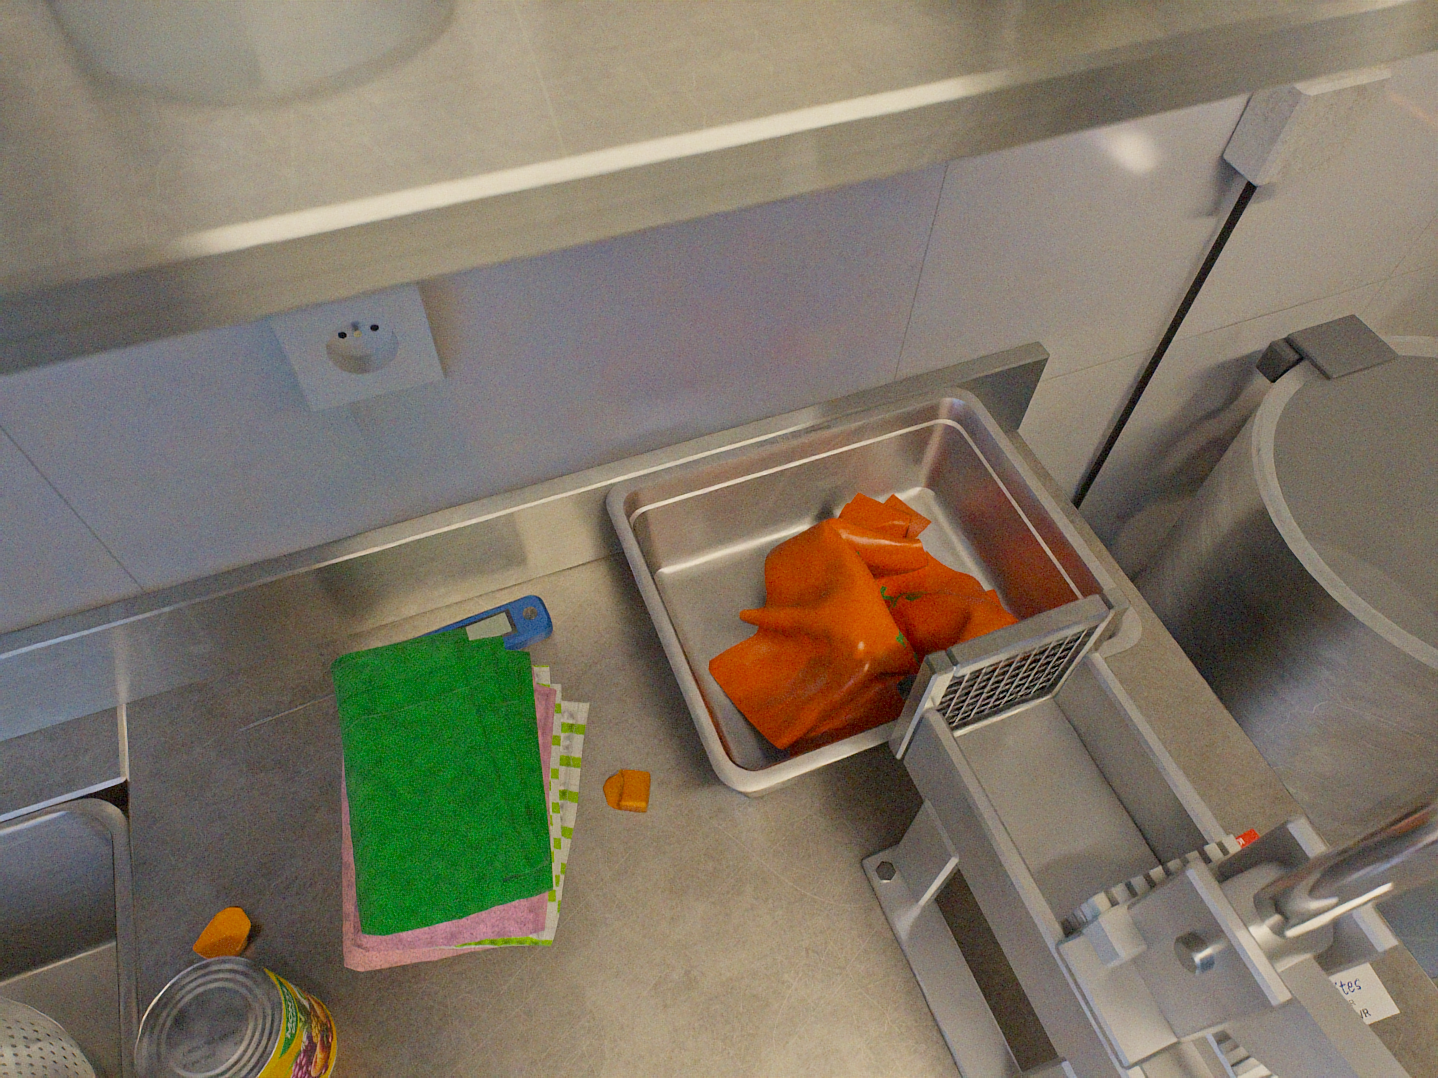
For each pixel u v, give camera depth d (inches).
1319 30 11.04
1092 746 23.69
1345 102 27.31
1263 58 11.04
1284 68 11.31
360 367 23.12
